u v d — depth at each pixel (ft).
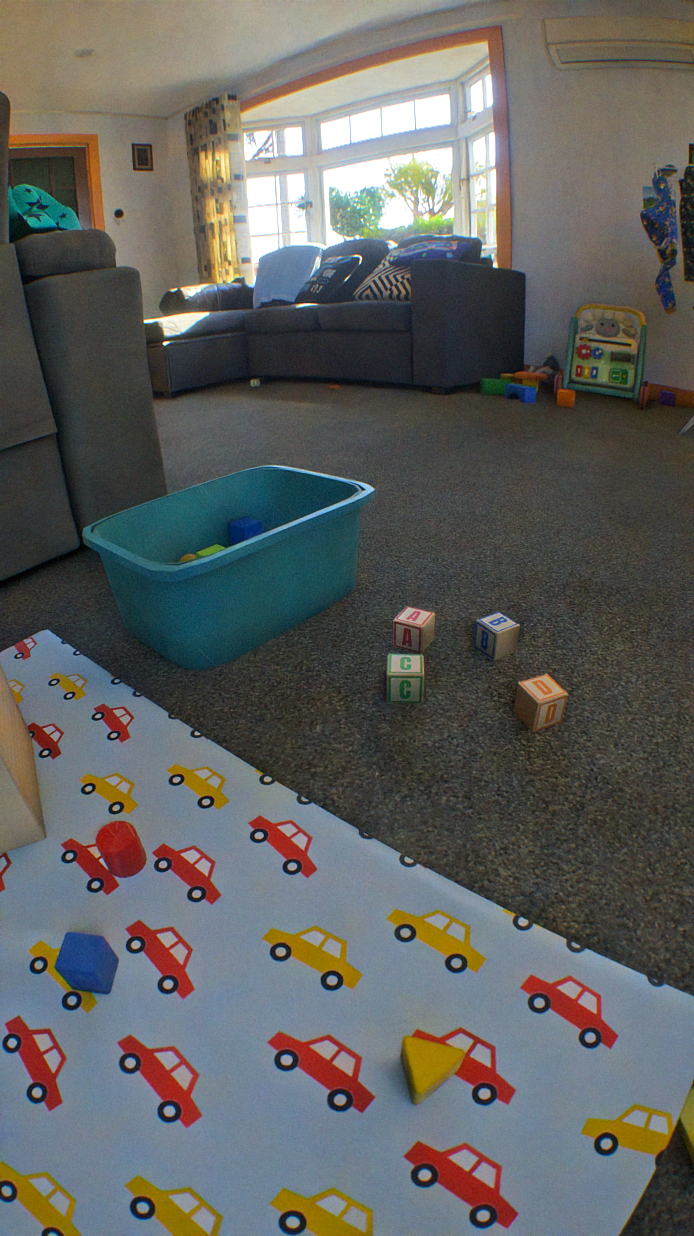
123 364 2.921
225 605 2.169
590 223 7.712
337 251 9.925
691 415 7.476
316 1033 1.060
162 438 6.283
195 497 2.770
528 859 1.444
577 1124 0.819
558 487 4.133
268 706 2.065
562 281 8.588
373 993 1.136
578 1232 0.620
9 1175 0.717
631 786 1.627
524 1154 0.787
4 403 2.535
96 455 2.996
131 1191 0.738
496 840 1.509
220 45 8.017
